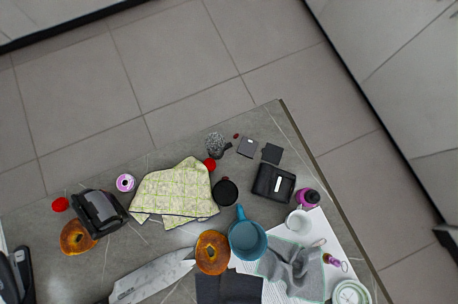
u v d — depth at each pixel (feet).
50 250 1.925
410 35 3.726
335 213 1.970
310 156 2.103
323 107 5.389
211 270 1.778
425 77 3.769
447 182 4.133
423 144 4.271
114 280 1.870
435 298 4.480
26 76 5.645
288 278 1.722
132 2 5.960
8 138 5.293
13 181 5.070
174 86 5.546
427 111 3.960
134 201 1.947
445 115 3.717
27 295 1.775
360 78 5.026
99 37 5.874
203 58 5.709
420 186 4.942
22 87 5.579
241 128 2.149
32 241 1.943
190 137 2.134
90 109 5.434
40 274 1.885
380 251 4.679
